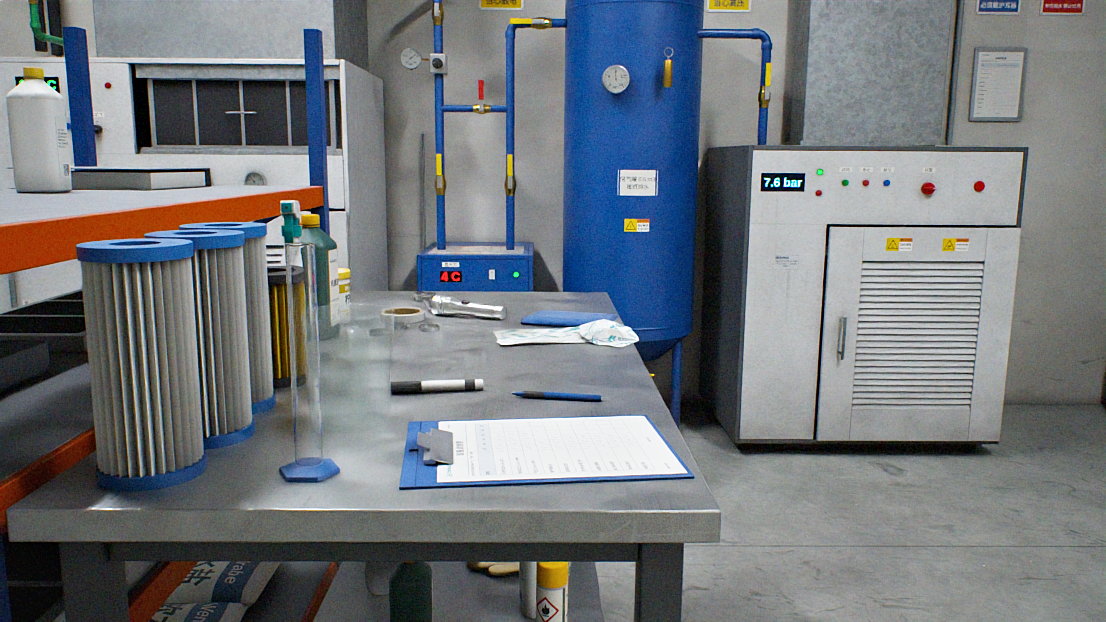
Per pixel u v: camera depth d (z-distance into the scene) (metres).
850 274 3.305
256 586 2.034
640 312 3.497
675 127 3.410
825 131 3.780
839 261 3.295
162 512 0.826
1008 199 3.282
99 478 0.884
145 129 3.930
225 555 0.878
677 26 3.339
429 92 3.965
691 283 3.646
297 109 3.205
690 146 3.491
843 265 3.298
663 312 3.525
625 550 0.882
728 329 3.553
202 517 0.828
